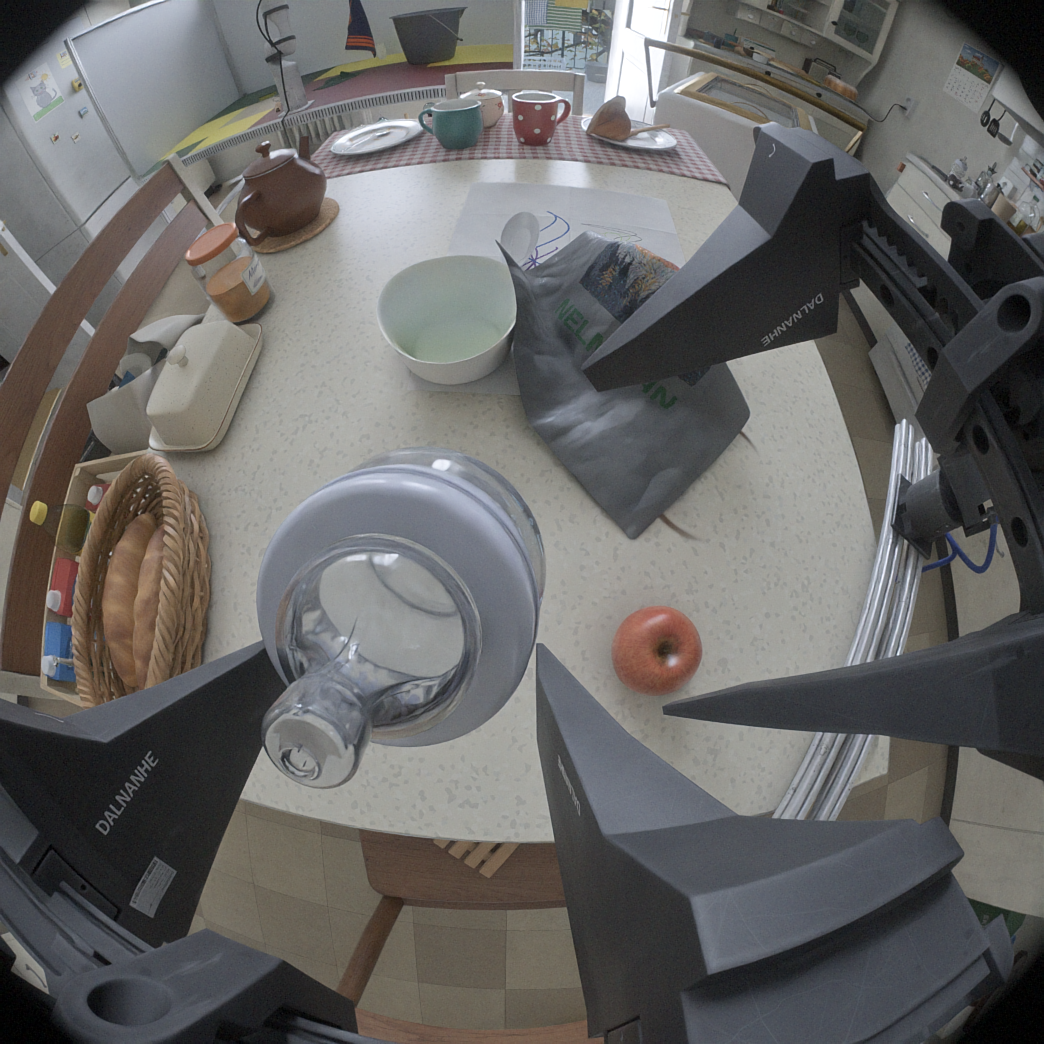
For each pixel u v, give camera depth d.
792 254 0.071
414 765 0.282
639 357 0.095
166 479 0.287
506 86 0.660
